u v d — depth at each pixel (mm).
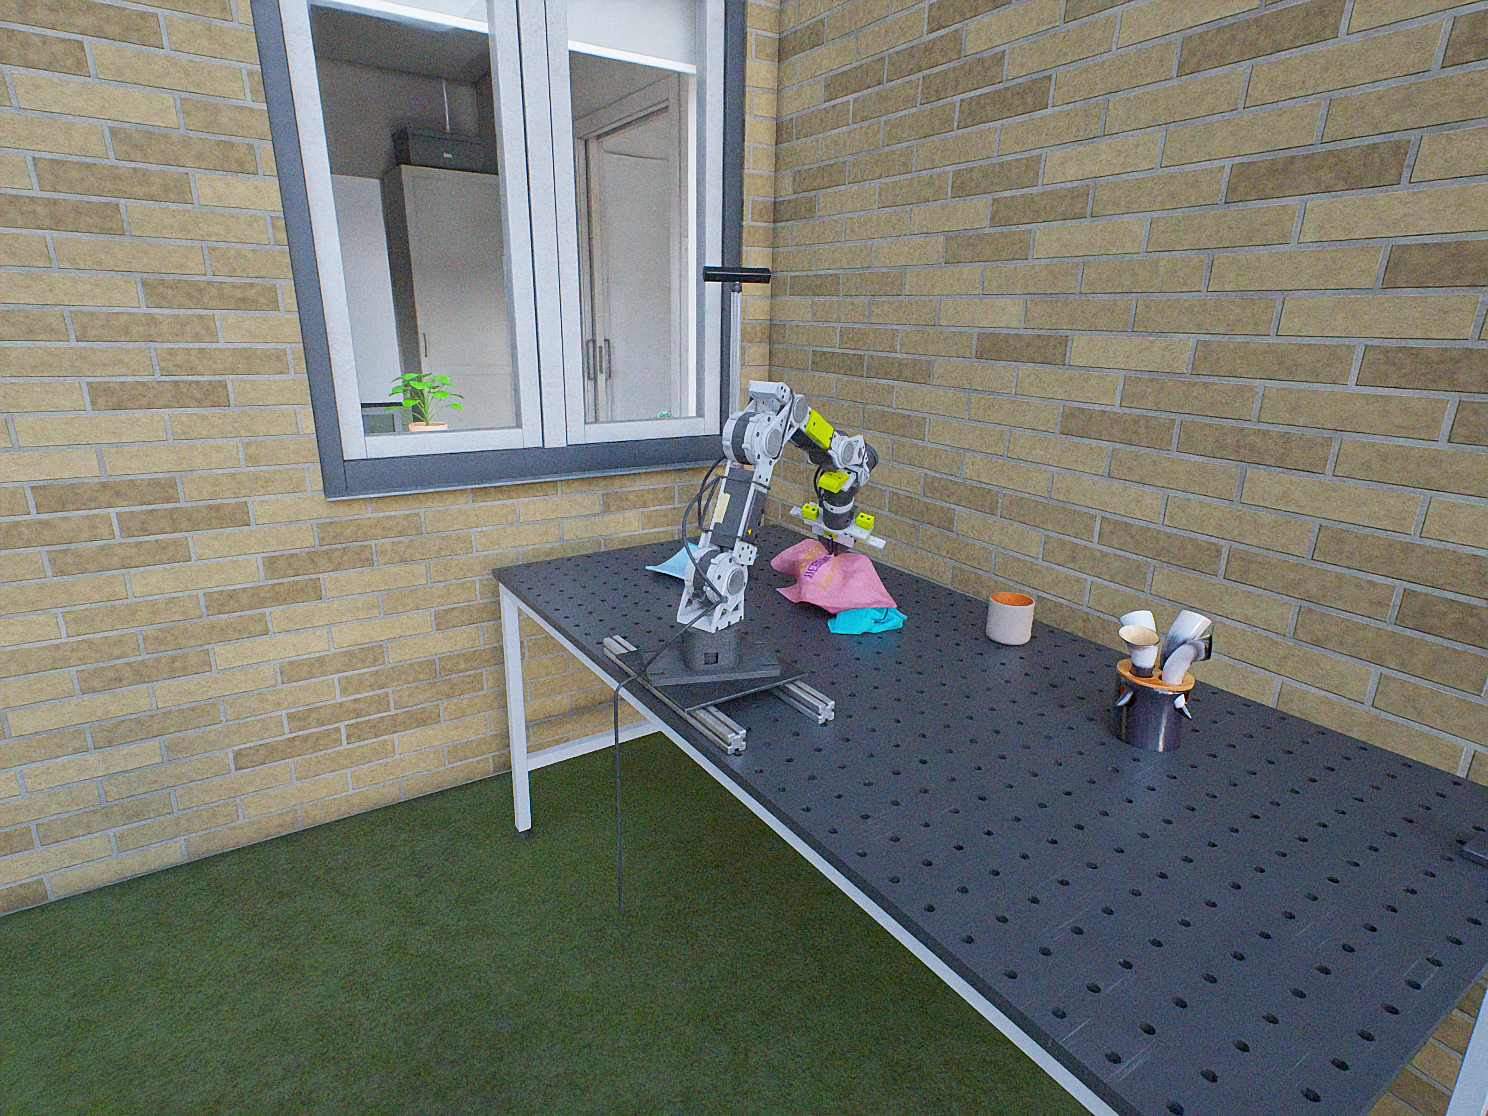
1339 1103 651
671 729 1243
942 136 1783
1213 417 1377
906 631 1557
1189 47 1336
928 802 1017
